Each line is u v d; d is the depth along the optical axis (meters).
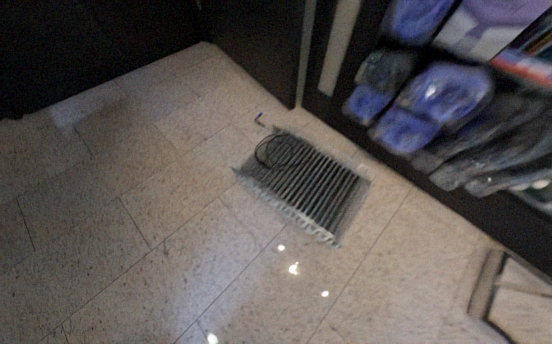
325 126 0.836
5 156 0.715
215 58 1.066
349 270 0.558
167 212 0.628
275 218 0.628
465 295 0.535
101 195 0.650
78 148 0.742
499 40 0.324
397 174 0.725
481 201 0.551
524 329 0.501
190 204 0.643
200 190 0.669
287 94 0.787
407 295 0.531
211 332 0.480
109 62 0.894
